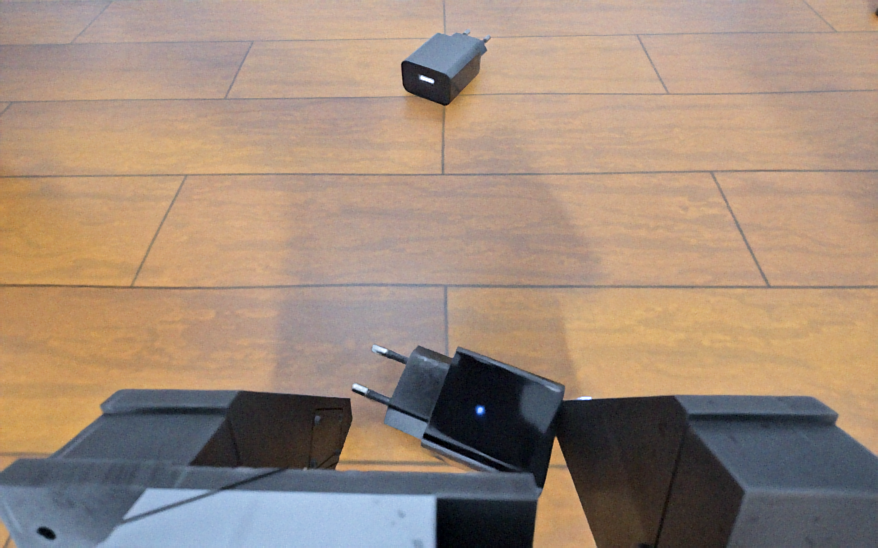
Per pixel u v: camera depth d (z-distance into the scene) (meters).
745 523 0.057
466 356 0.155
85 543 0.058
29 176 0.253
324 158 0.256
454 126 0.270
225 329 0.191
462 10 0.361
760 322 0.186
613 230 0.218
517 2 0.366
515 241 0.216
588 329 0.186
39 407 0.172
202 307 0.198
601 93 0.287
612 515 0.100
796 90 0.283
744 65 0.302
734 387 0.170
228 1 0.382
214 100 0.294
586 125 0.268
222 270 0.210
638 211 0.225
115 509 0.055
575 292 0.197
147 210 0.235
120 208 0.236
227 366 0.181
